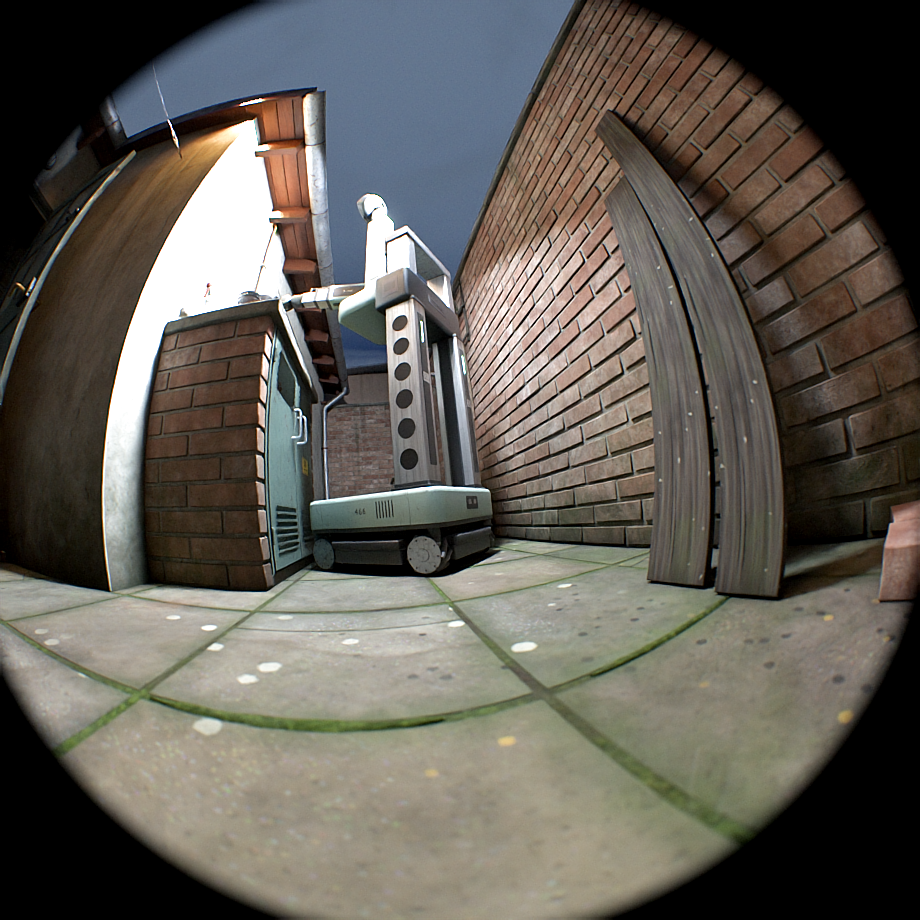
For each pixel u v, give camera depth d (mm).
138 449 673
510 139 1104
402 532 1018
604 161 645
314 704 226
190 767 90
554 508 1341
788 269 270
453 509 1003
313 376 4112
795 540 329
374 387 6172
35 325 437
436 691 262
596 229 816
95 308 541
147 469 701
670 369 505
